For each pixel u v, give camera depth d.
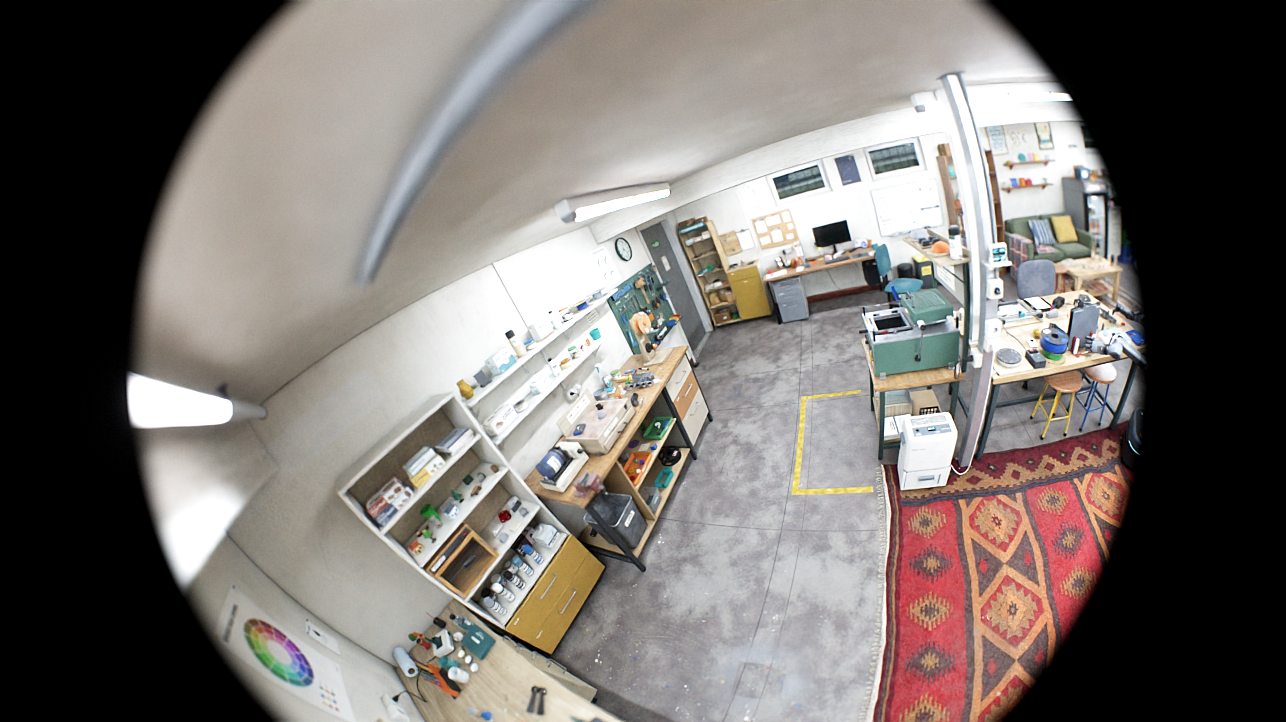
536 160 0.656
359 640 0.910
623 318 3.298
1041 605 0.440
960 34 0.236
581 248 2.933
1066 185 1.308
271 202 0.189
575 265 2.838
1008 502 0.989
